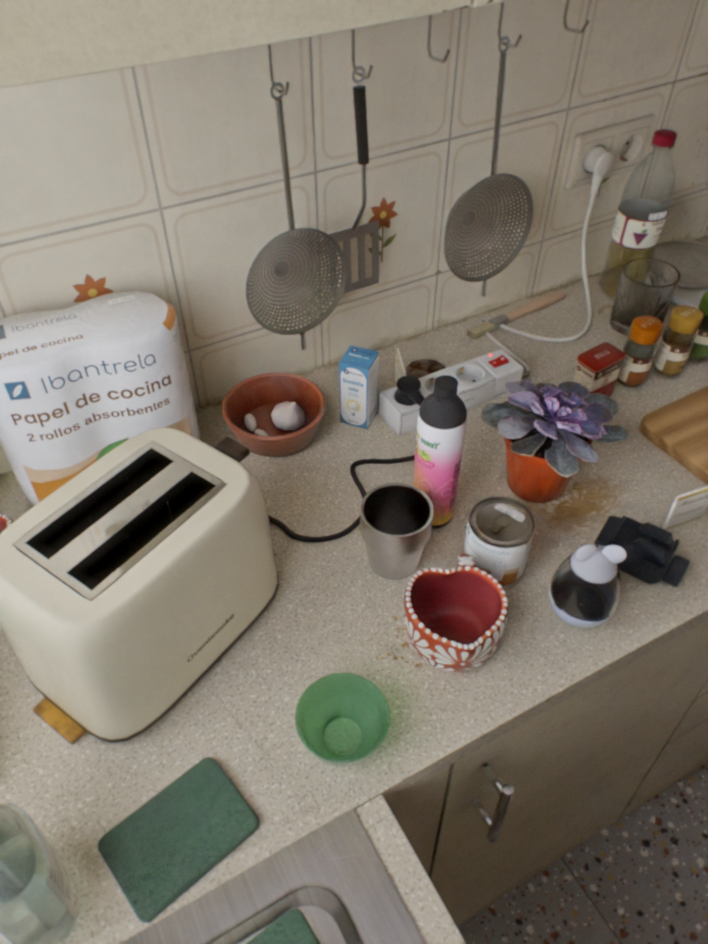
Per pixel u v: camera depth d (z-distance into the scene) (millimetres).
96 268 888
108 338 826
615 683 880
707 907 1456
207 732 750
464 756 761
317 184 960
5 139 760
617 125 1141
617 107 1125
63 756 735
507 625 835
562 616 807
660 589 868
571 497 967
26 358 801
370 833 683
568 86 1057
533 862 1319
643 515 946
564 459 866
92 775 722
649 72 1113
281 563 896
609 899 1464
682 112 1197
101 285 904
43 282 868
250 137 879
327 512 952
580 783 1116
